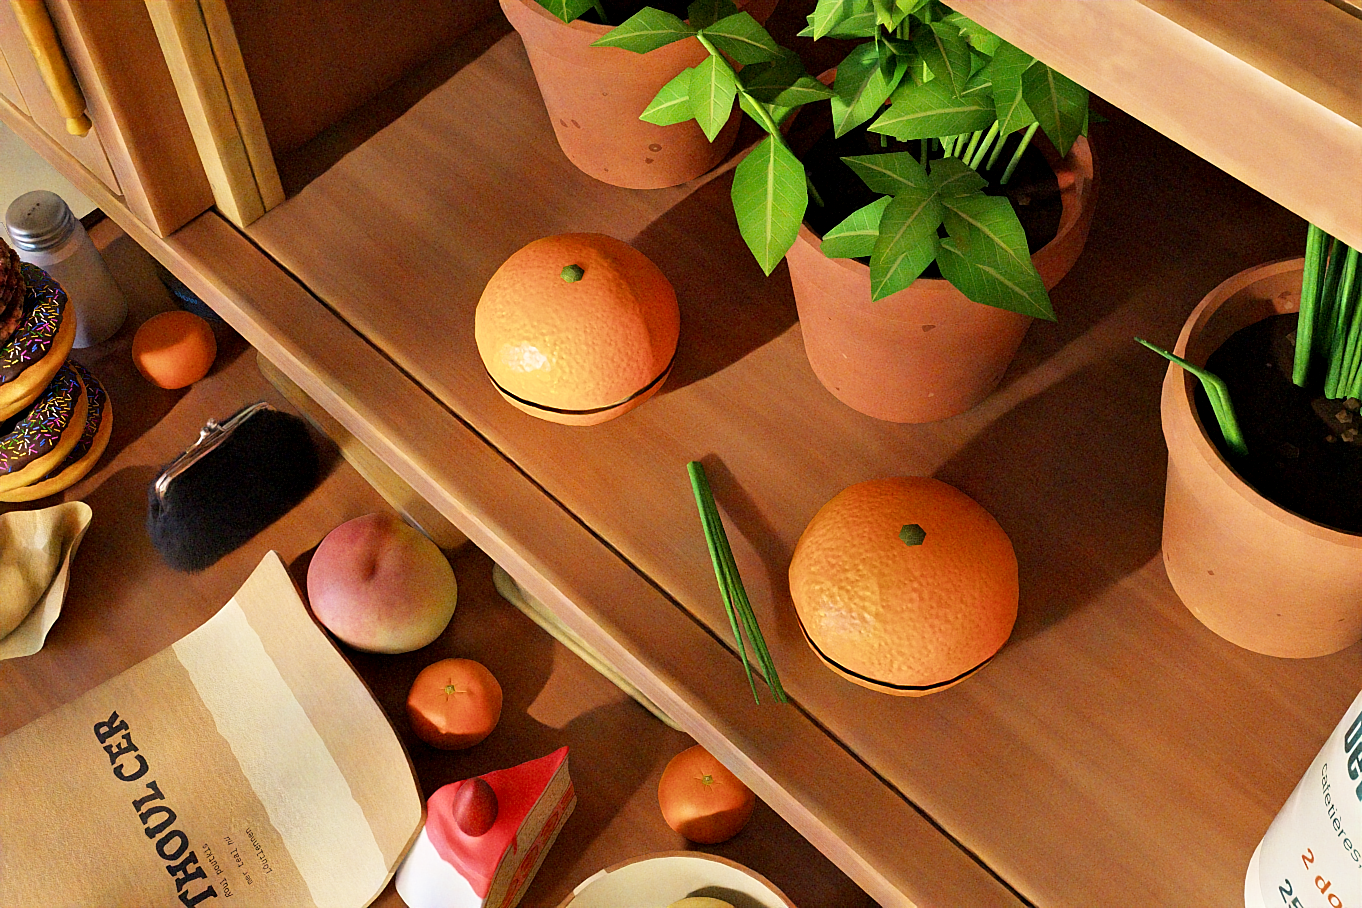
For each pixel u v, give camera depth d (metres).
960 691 0.477
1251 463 0.434
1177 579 0.484
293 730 0.971
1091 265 0.562
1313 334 0.437
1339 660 0.480
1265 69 0.224
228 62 0.530
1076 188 0.485
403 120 0.608
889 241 0.383
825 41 0.625
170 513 1.007
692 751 0.935
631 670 0.494
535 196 0.586
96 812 0.955
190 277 0.580
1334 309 0.443
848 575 0.446
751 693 0.478
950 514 0.452
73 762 0.973
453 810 0.870
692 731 0.487
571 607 0.498
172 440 1.102
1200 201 0.577
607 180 0.584
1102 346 0.544
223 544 1.041
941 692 0.477
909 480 0.465
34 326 0.982
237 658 1.002
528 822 0.890
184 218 0.578
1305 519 0.409
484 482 0.520
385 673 1.004
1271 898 0.416
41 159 1.134
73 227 1.082
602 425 0.531
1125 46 0.238
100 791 0.963
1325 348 0.450
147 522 1.020
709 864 0.869
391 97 0.614
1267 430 0.439
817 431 0.528
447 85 0.617
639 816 0.951
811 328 0.510
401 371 0.545
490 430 0.531
